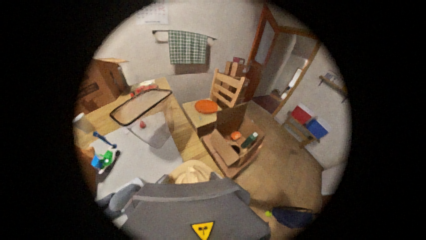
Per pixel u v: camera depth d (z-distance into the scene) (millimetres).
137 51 368
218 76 736
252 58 1015
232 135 613
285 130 1500
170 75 734
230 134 654
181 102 1096
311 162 909
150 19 226
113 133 166
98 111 217
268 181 729
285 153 1041
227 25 537
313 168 812
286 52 1448
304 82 876
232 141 609
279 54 1383
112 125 185
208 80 1078
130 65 409
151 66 544
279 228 319
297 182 678
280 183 699
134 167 127
